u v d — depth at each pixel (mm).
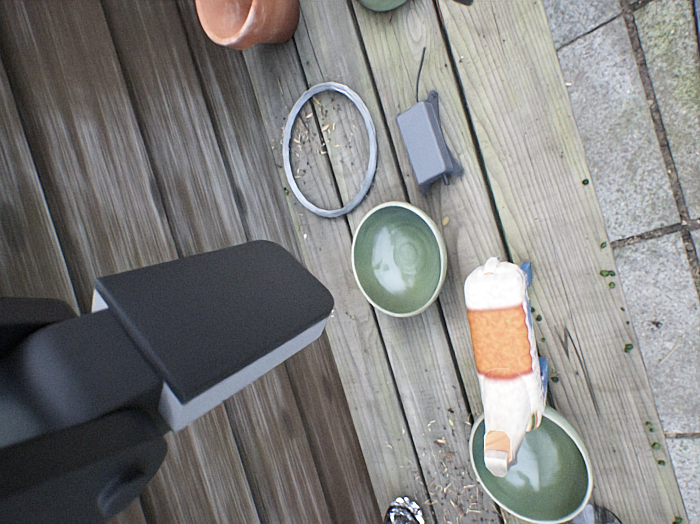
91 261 392
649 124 926
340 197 529
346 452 631
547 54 365
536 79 374
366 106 476
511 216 408
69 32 422
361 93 477
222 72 604
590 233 372
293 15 491
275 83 546
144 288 57
